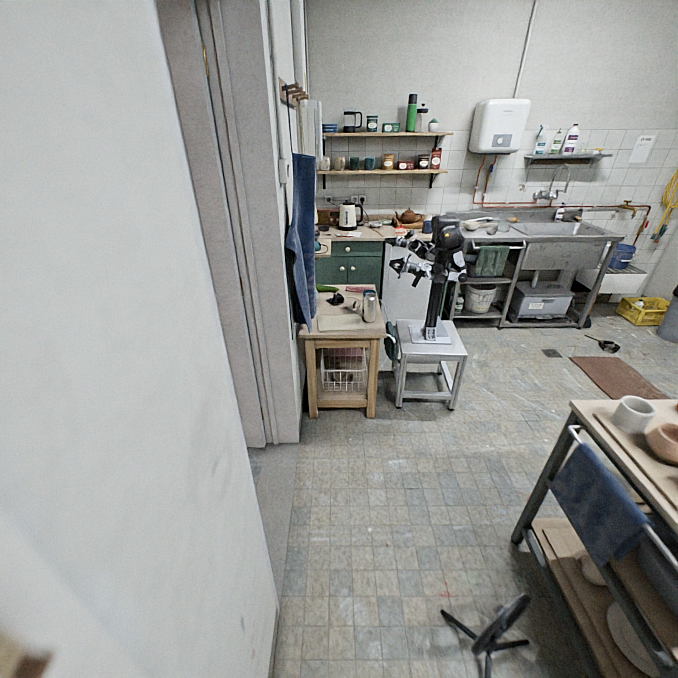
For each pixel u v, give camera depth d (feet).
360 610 4.540
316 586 4.782
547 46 8.704
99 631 0.976
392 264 6.012
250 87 3.896
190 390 1.806
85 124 1.056
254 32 3.647
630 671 3.582
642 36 8.600
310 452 6.765
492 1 8.266
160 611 1.489
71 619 0.874
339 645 4.234
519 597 3.564
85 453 1.050
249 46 3.707
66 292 0.979
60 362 0.956
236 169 4.302
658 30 8.540
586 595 4.166
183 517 1.716
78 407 1.022
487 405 7.878
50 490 0.921
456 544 5.252
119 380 1.216
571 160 10.009
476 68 8.938
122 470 1.230
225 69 3.780
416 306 10.424
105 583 1.137
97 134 1.109
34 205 0.876
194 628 1.842
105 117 1.148
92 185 1.085
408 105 9.002
